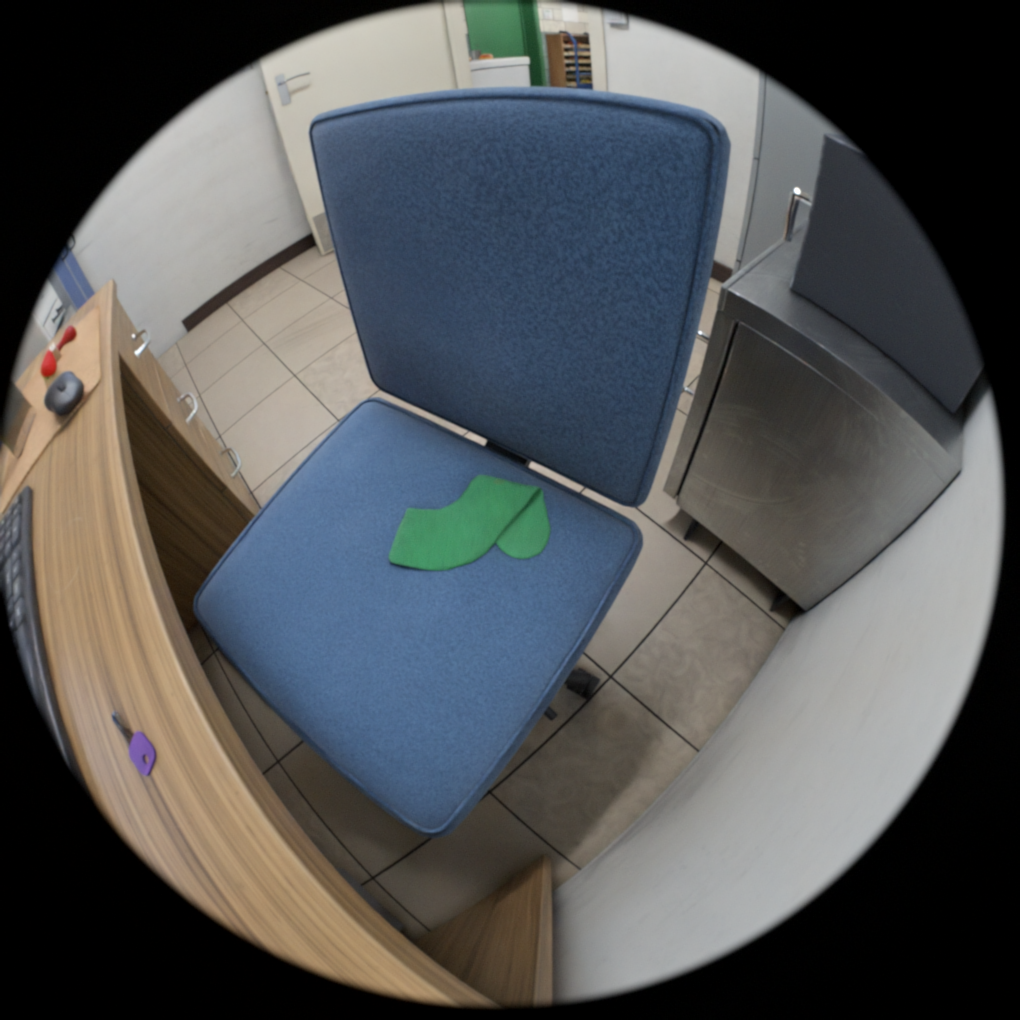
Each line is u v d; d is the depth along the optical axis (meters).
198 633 0.979
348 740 0.415
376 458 0.598
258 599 0.517
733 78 0.768
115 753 0.162
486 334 0.434
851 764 0.251
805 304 0.484
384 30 1.073
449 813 0.384
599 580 0.494
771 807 0.326
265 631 0.491
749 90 0.770
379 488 0.574
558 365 0.411
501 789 0.763
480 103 0.242
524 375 0.442
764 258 0.550
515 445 0.547
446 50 1.360
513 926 0.369
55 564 0.239
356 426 0.646
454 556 0.512
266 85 1.032
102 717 0.174
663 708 0.812
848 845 0.164
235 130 1.225
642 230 0.264
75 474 0.290
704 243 0.250
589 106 0.210
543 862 0.614
